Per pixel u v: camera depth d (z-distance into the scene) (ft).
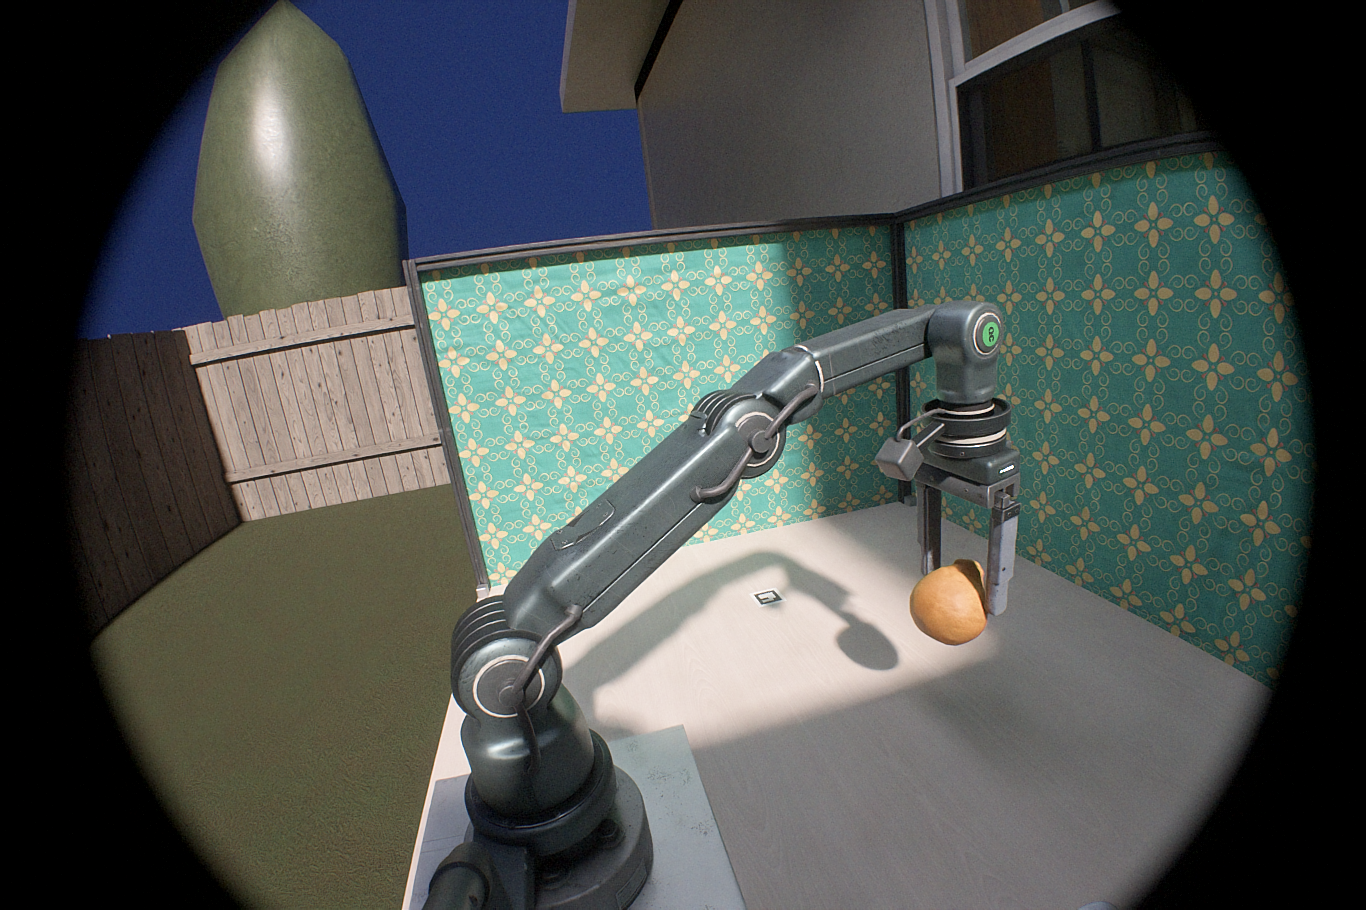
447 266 2.704
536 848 1.140
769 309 3.211
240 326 14.301
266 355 14.674
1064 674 1.873
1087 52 2.052
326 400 15.402
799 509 3.575
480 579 3.141
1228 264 1.512
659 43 7.840
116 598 9.674
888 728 1.780
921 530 1.688
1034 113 2.442
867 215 3.147
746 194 5.935
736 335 3.203
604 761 1.321
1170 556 1.930
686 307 3.097
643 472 1.266
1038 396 2.482
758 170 5.518
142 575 10.762
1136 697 1.684
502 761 1.119
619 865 1.215
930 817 1.422
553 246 2.814
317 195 20.158
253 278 20.113
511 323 2.902
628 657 2.373
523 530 3.183
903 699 1.903
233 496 15.251
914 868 1.283
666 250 2.998
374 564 10.989
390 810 4.592
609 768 1.301
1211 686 1.628
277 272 20.361
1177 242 1.682
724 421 1.199
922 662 2.084
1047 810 1.362
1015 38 2.429
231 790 5.000
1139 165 1.744
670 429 3.244
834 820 1.467
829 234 3.187
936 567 1.728
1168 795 1.285
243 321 14.295
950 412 1.392
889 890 1.238
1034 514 2.631
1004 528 1.387
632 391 3.139
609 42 8.063
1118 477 2.125
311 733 5.938
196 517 13.343
